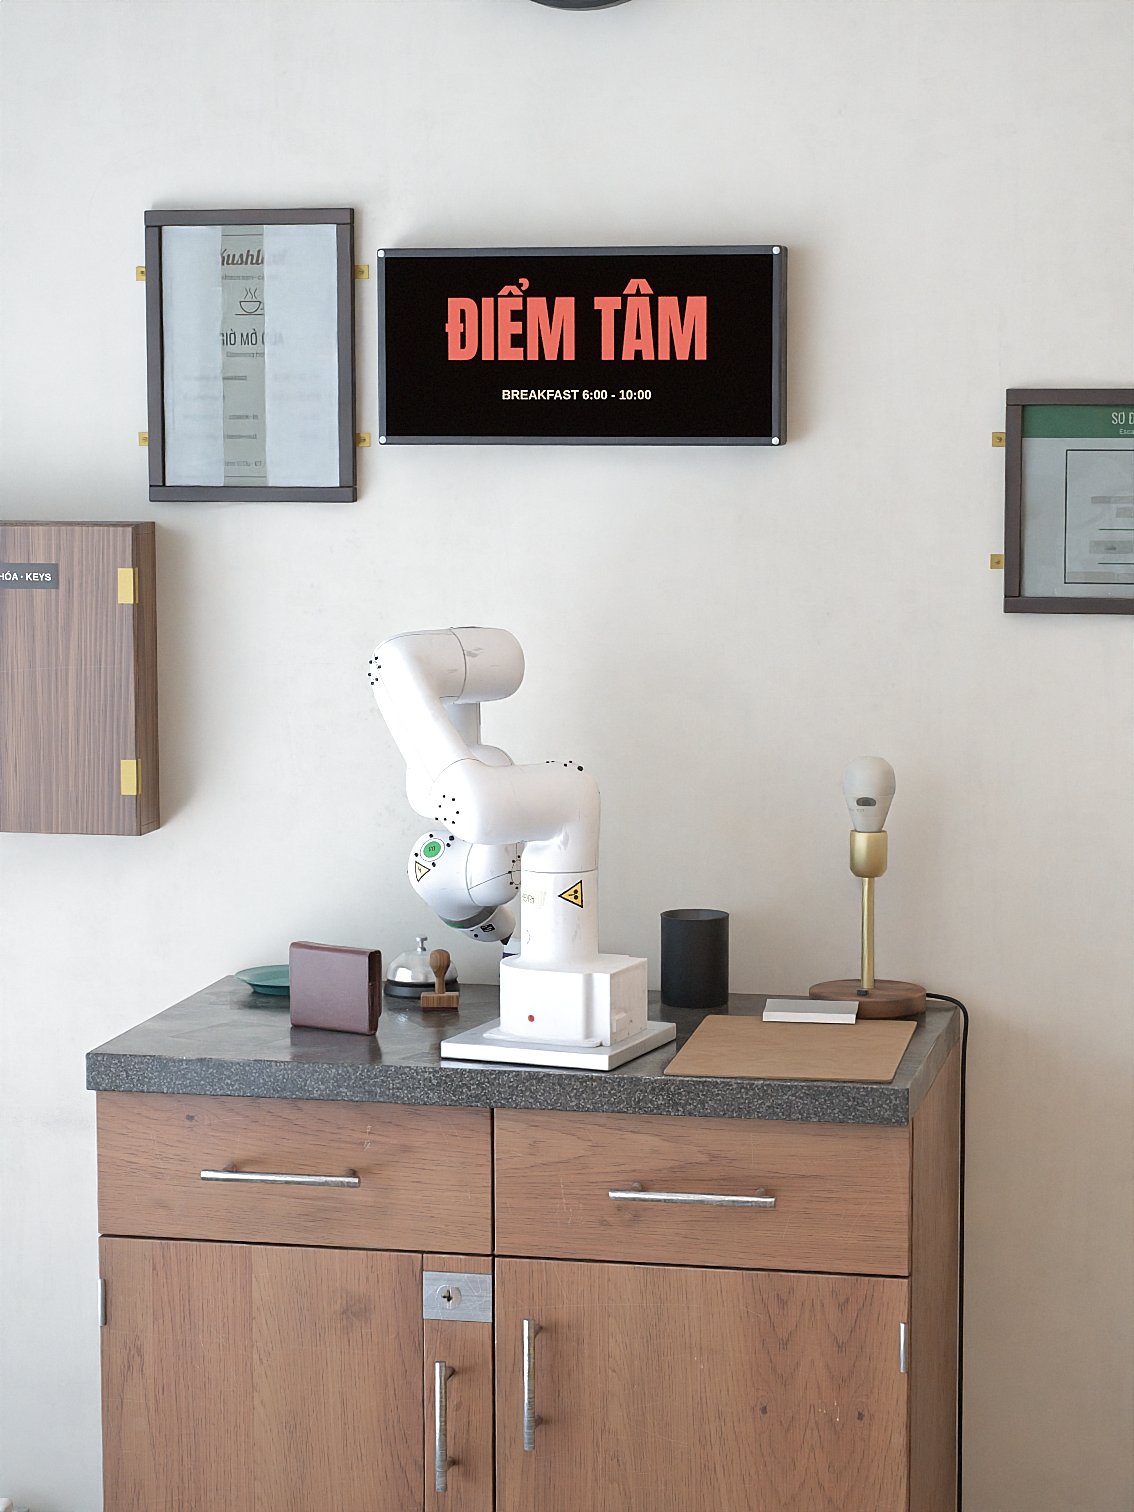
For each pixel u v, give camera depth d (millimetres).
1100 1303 4001
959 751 3965
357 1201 3685
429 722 3652
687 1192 3569
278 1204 3704
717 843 4035
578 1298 3646
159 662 4152
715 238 3958
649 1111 3582
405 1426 3701
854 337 3938
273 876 4151
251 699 4133
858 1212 3574
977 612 3943
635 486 4009
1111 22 3841
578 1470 3667
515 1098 3610
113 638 4074
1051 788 3947
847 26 3901
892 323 3927
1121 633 3912
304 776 4130
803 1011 3855
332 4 4021
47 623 4089
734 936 4043
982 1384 4040
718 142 3946
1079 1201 3993
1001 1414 4039
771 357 3914
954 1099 3951
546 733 4063
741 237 3952
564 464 4023
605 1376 3649
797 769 4006
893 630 3965
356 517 4082
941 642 3955
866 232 3922
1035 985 3976
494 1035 3675
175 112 4073
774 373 3916
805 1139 3577
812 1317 3596
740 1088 3559
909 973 4005
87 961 4212
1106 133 3856
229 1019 3890
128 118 4086
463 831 3615
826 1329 3594
